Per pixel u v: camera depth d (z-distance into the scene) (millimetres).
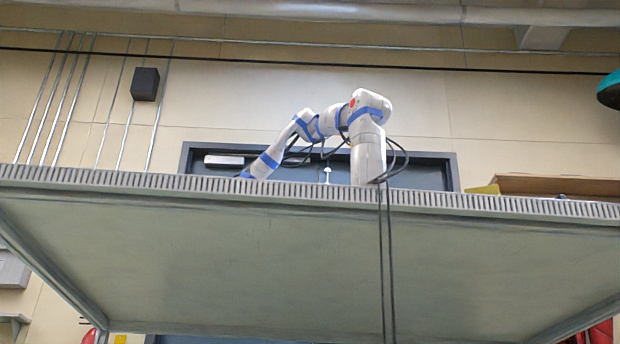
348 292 1864
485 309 1970
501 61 3993
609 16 3544
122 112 3683
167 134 3601
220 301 2010
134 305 2091
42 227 1465
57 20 4095
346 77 3887
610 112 3772
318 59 3968
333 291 1861
